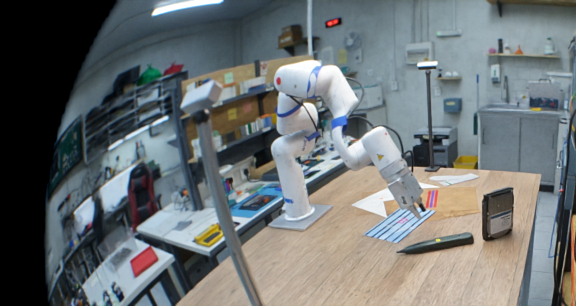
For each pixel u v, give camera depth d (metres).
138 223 2.291
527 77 3.520
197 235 1.162
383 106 3.974
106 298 0.637
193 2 1.758
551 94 3.189
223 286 0.773
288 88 0.764
